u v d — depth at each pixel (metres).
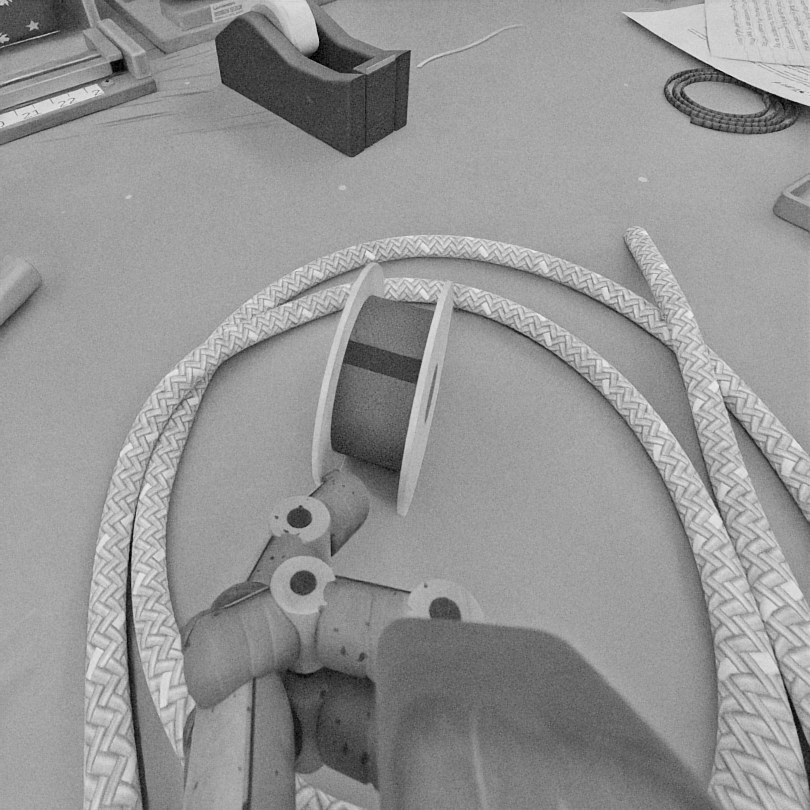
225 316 0.302
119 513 0.218
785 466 0.227
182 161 0.407
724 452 0.226
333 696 0.127
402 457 0.198
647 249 0.303
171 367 0.281
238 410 0.262
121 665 0.188
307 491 0.234
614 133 0.409
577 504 0.226
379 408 0.197
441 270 0.319
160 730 0.186
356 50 0.416
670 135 0.404
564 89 0.457
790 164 0.375
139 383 0.275
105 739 0.177
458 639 0.051
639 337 0.282
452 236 0.324
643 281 0.308
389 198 0.367
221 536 0.223
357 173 0.388
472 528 0.221
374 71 0.379
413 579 0.209
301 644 0.123
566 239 0.333
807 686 0.186
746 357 0.271
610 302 0.290
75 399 0.270
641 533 0.218
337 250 0.334
